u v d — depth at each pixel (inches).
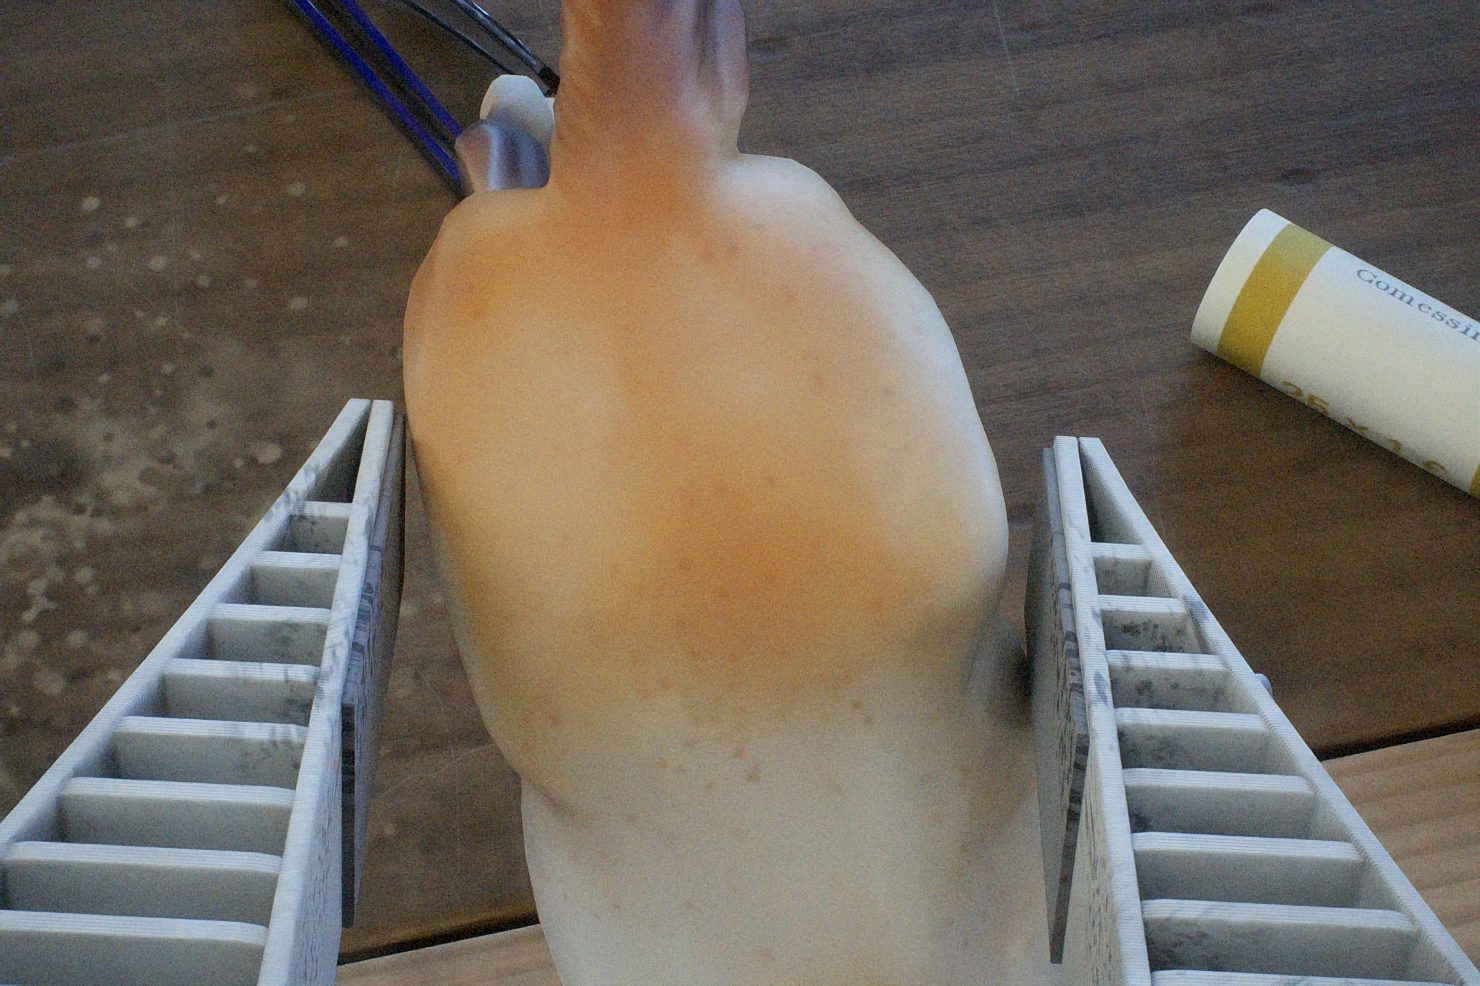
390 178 24.78
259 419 23.83
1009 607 23.36
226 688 11.91
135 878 11.03
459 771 22.66
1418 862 22.60
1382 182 25.07
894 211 24.80
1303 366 23.54
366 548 12.59
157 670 11.87
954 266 24.61
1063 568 12.80
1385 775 22.88
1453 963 10.91
